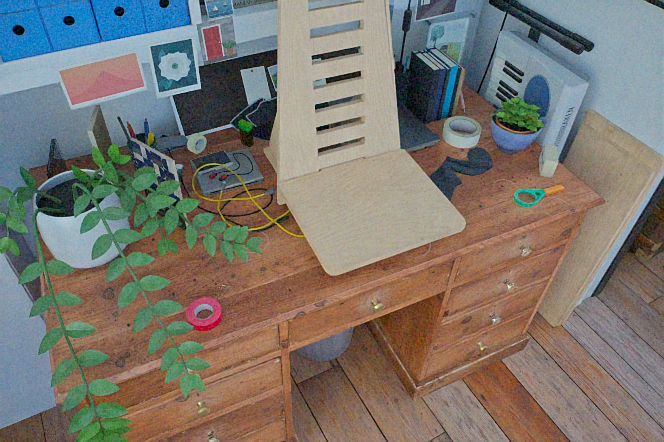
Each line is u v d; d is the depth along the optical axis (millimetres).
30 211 1586
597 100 1650
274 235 1296
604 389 1863
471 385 1860
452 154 1547
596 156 1670
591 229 1763
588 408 1810
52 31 1100
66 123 1469
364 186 1310
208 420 1323
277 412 1457
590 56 1621
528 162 1533
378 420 1759
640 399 1839
